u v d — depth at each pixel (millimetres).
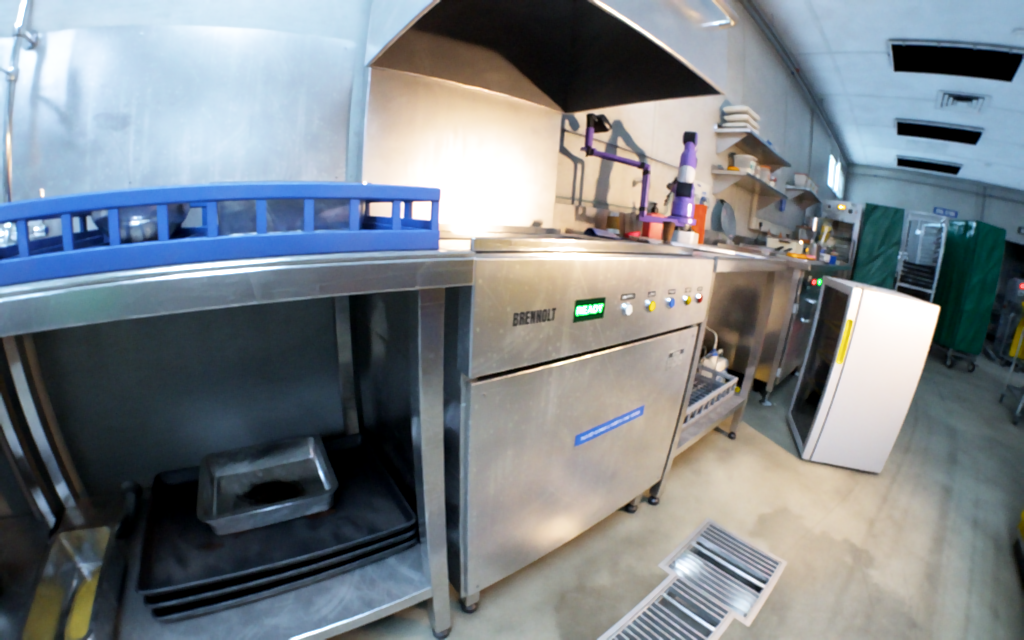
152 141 656
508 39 1105
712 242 2430
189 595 492
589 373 779
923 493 1161
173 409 844
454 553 737
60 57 424
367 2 868
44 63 400
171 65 622
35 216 231
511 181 1295
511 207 1325
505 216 1321
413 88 995
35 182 479
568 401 761
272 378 1020
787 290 1951
